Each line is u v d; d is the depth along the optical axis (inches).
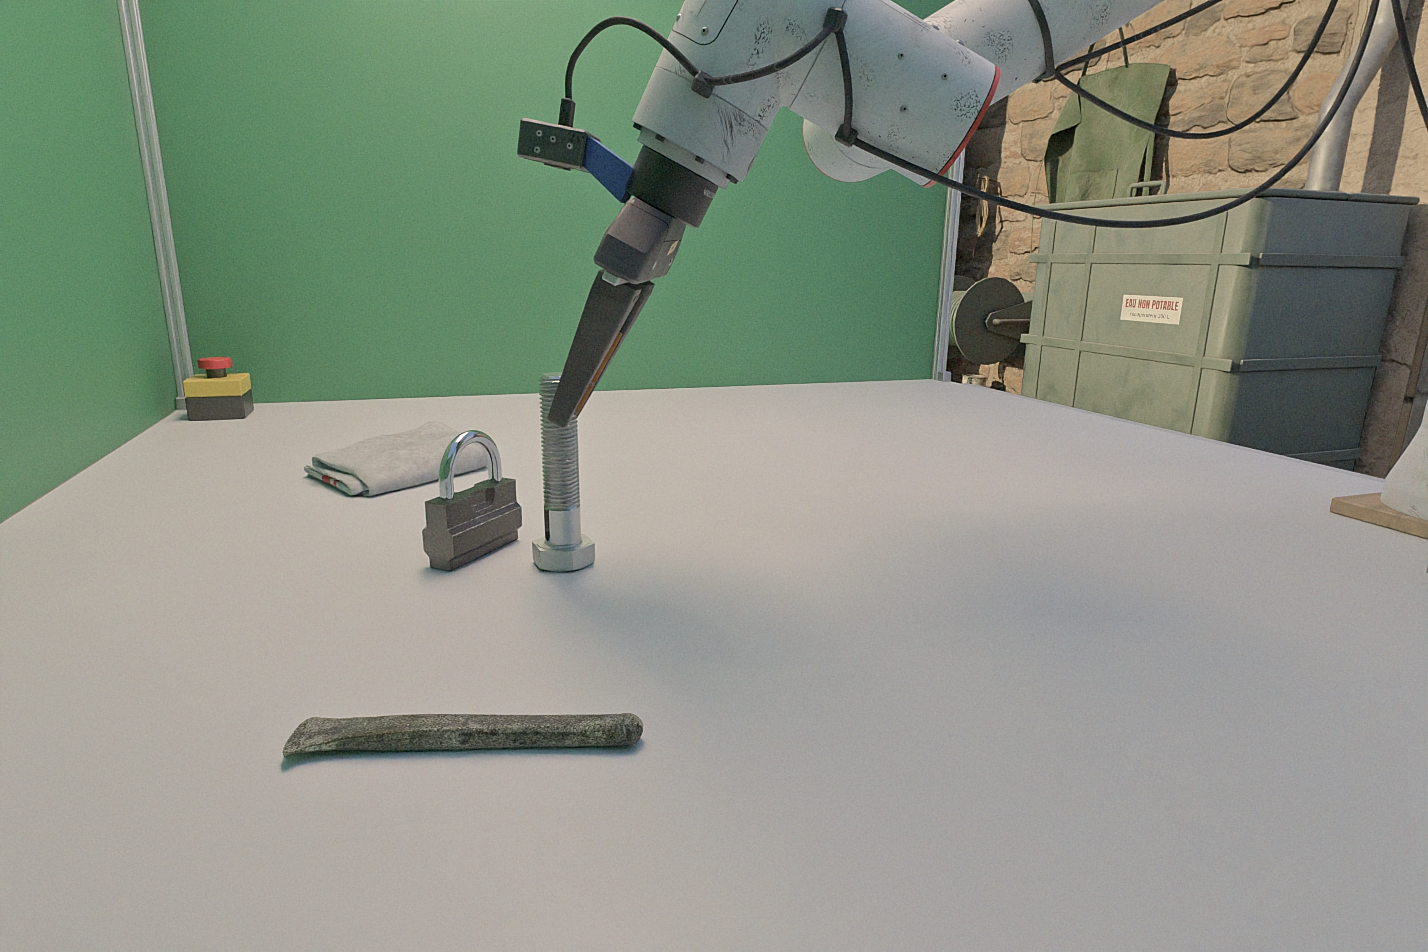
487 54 48.33
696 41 18.67
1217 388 83.47
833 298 59.50
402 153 48.14
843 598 21.80
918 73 18.73
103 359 36.40
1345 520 29.32
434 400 50.84
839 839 12.68
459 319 51.45
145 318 42.34
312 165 46.80
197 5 43.30
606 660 18.22
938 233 61.00
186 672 17.41
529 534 26.45
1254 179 104.10
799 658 18.45
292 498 29.94
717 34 18.48
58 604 20.65
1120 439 42.54
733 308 57.19
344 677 17.31
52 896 11.31
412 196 48.87
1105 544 26.38
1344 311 85.28
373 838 12.54
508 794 13.62
